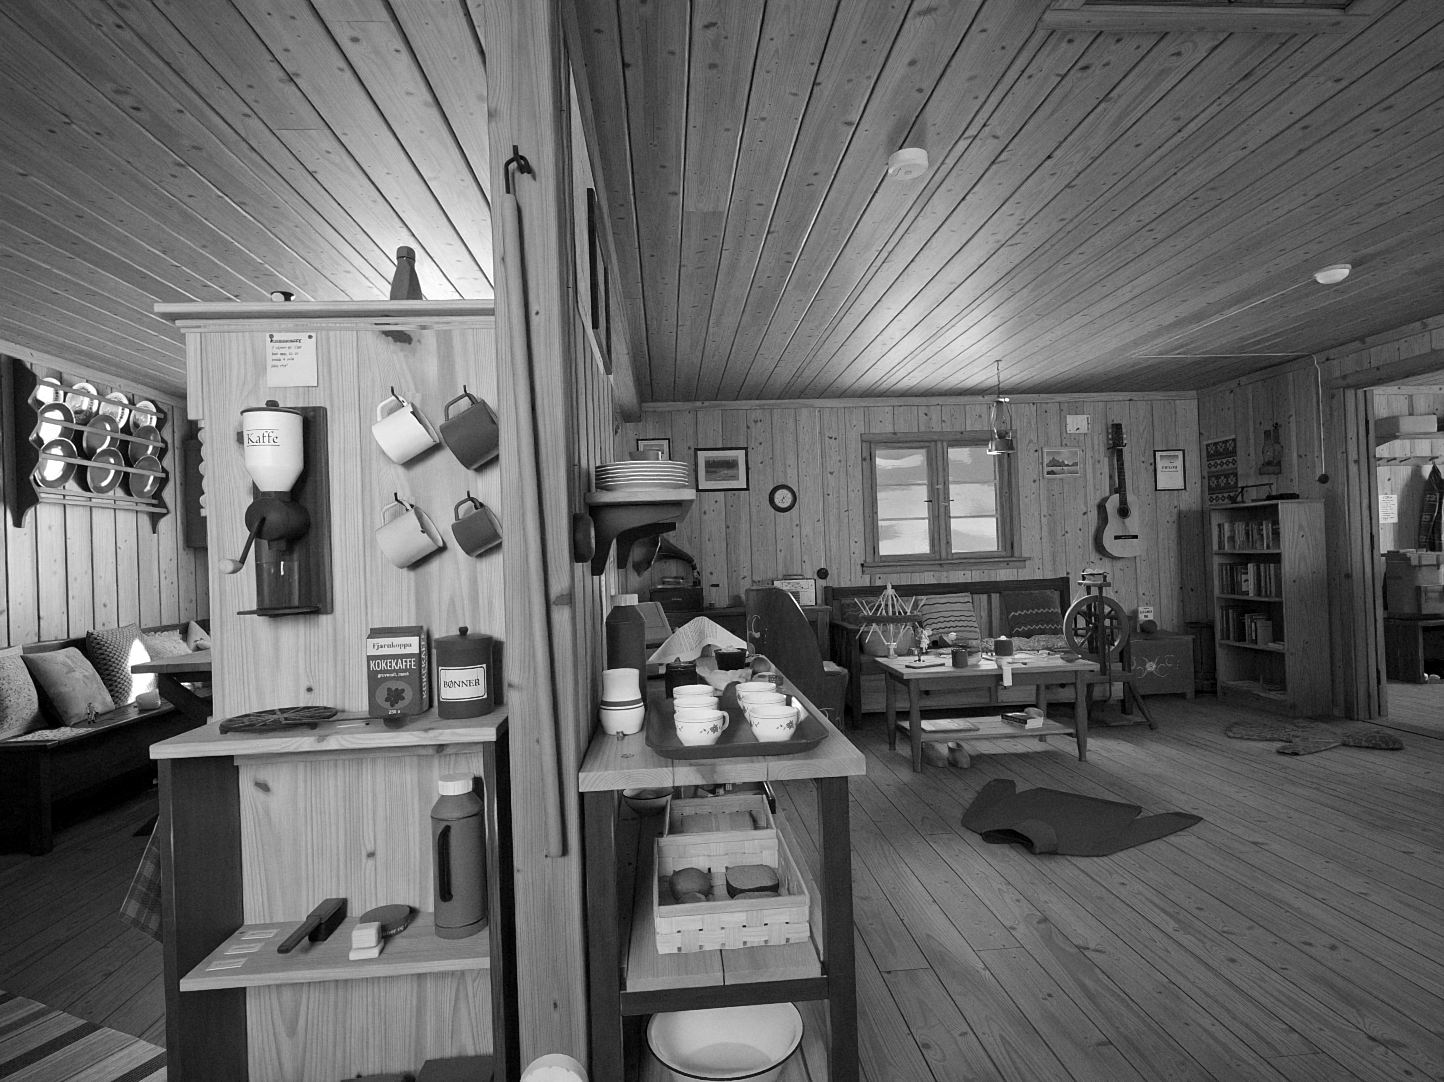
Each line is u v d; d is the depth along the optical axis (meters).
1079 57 1.760
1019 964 2.042
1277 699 4.761
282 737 1.173
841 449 5.582
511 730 1.191
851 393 5.420
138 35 1.570
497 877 1.199
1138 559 5.742
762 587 4.512
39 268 2.722
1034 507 5.685
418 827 1.372
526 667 1.193
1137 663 5.274
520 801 1.190
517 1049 1.286
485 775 1.199
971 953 2.106
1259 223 2.721
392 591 1.374
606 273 2.187
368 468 1.373
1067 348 4.384
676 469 1.529
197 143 1.968
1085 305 3.592
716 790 2.119
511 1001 1.254
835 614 5.565
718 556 5.507
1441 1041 1.674
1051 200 2.484
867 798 3.448
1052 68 1.788
